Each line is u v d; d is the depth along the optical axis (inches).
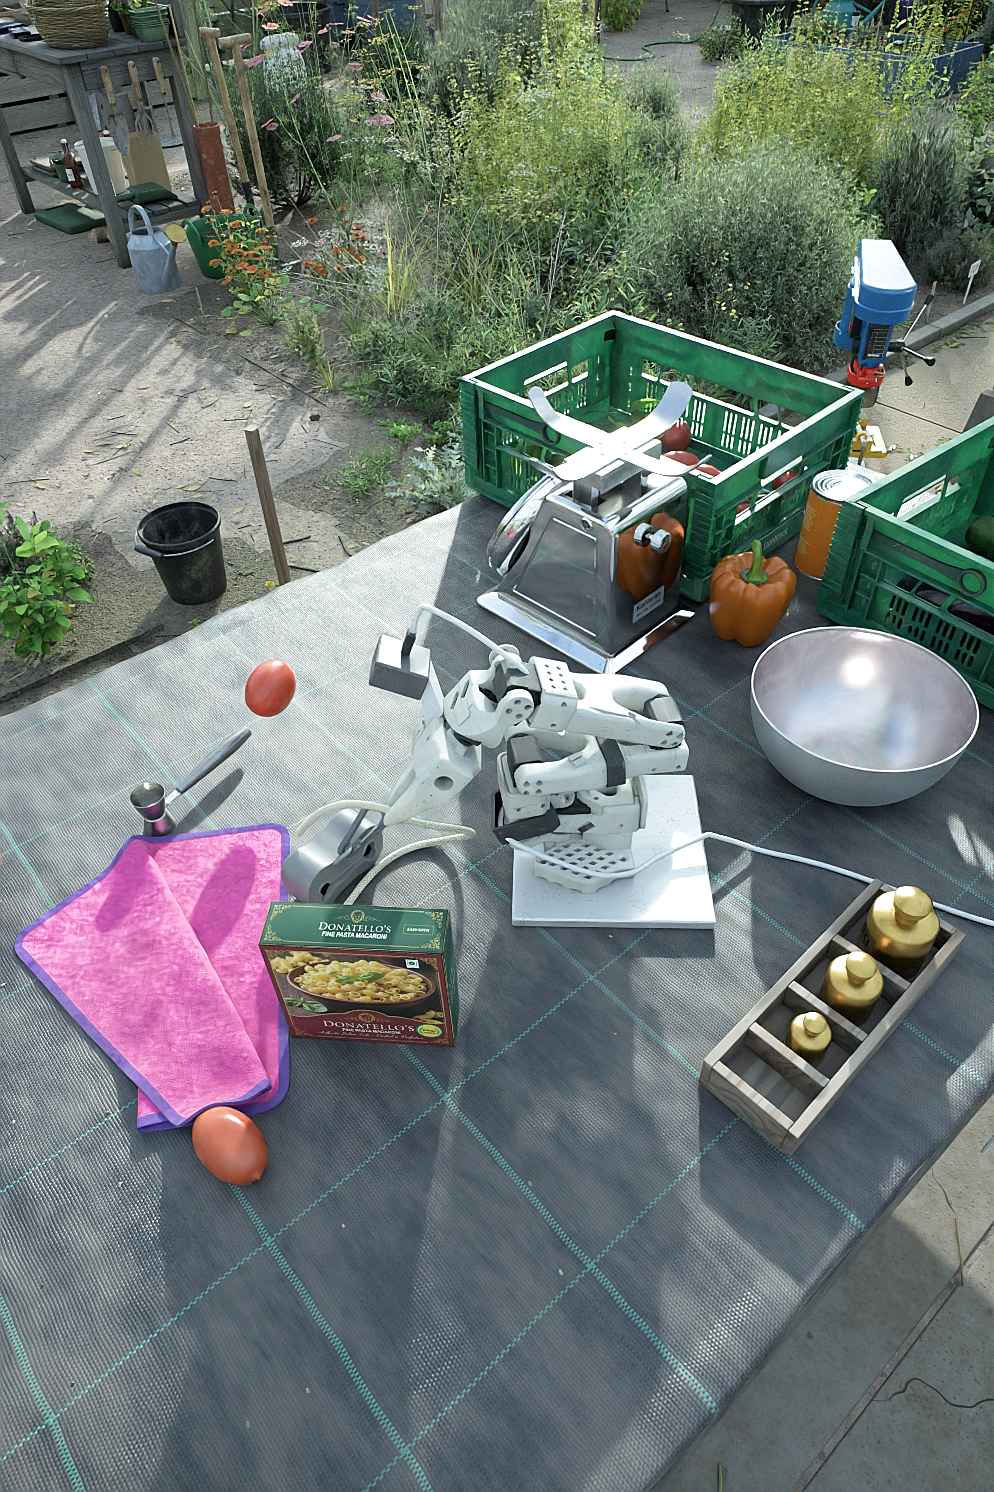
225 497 113.12
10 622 88.41
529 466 48.10
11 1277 24.90
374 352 136.18
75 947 32.01
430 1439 22.12
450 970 27.16
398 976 26.45
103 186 162.45
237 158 168.67
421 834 35.14
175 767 38.02
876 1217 25.25
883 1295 51.27
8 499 114.46
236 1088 27.90
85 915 32.93
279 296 153.83
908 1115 27.09
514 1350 23.34
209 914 32.77
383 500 111.33
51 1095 28.40
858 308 92.23
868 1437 46.89
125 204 173.05
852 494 39.56
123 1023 29.77
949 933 29.87
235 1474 21.81
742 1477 45.95
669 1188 25.95
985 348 135.82
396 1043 29.19
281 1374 23.16
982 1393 48.02
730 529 42.85
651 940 31.57
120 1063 28.89
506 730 31.12
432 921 26.23
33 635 88.79
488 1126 27.32
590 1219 25.45
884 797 33.09
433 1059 28.83
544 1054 28.81
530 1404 22.54
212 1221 25.71
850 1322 50.42
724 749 37.73
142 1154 27.09
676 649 42.23
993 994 29.75
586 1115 27.45
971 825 34.58
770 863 33.65
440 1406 22.57
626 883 32.68
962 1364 48.92
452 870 33.91
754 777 36.61
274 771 37.68
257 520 109.27
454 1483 21.53
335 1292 24.39
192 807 36.45
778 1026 28.88
